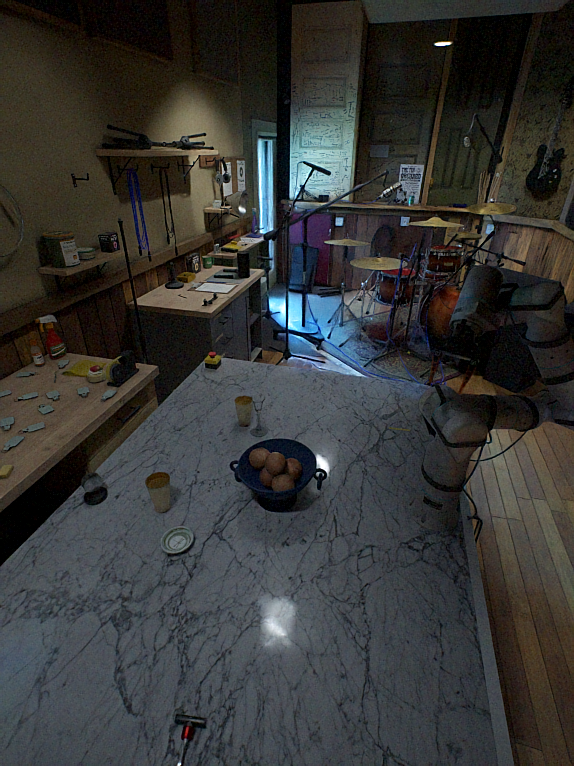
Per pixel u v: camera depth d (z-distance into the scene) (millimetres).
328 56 4769
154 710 886
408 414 1867
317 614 1065
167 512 1352
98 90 2271
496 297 1168
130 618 1052
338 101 4945
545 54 4178
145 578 1148
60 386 1868
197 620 1049
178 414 1844
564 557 2073
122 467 1538
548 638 1733
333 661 971
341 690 920
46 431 1577
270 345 4214
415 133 4898
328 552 1227
